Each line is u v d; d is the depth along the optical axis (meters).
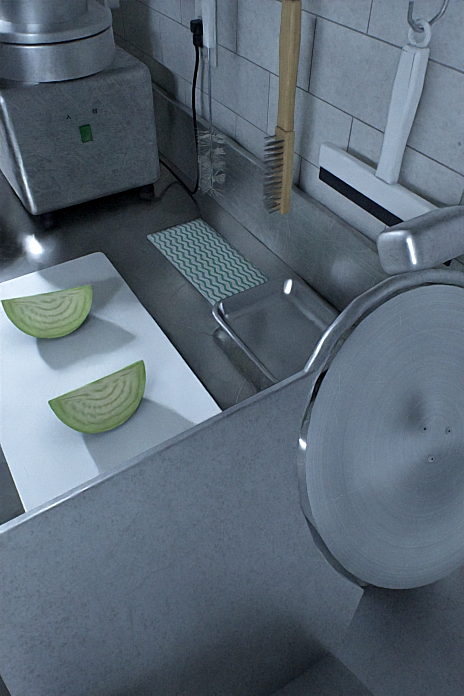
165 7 1.048
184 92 1.112
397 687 0.447
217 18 0.910
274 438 0.363
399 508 0.422
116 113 0.997
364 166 0.610
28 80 0.907
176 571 0.340
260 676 0.377
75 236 1.038
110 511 0.316
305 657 0.393
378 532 0.415
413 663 0.460
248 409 0.352
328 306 0.853
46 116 0.933
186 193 1.158
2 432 0.689
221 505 0.349
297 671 0.391
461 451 0.448
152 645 0.337
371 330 0.391
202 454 0.340
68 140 0.979
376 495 0.410
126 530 0.322
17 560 0.295
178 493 0.335
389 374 0.404
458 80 0.571
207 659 0.356
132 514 0.323
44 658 0.307
